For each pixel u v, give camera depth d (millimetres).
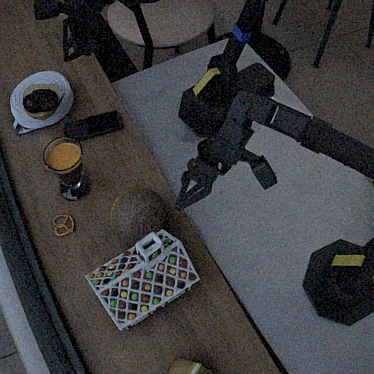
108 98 1147
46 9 732
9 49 1252
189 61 1317
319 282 968
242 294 964
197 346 837
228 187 1100
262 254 1013
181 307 878
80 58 1224
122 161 1050
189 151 1152
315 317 935
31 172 1031
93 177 1026
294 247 1022
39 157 1052
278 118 669
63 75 1190
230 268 995
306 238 1033
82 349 827
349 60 2056
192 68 1302
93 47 796
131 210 860
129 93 1249
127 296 781
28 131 1085
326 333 915
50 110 1011
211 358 825
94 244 943
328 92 1937
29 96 1008
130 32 1447
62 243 942
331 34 2152
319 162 1142
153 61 2007
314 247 1022
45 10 732
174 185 1101
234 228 1045
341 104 1904
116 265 829
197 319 865
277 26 2161
